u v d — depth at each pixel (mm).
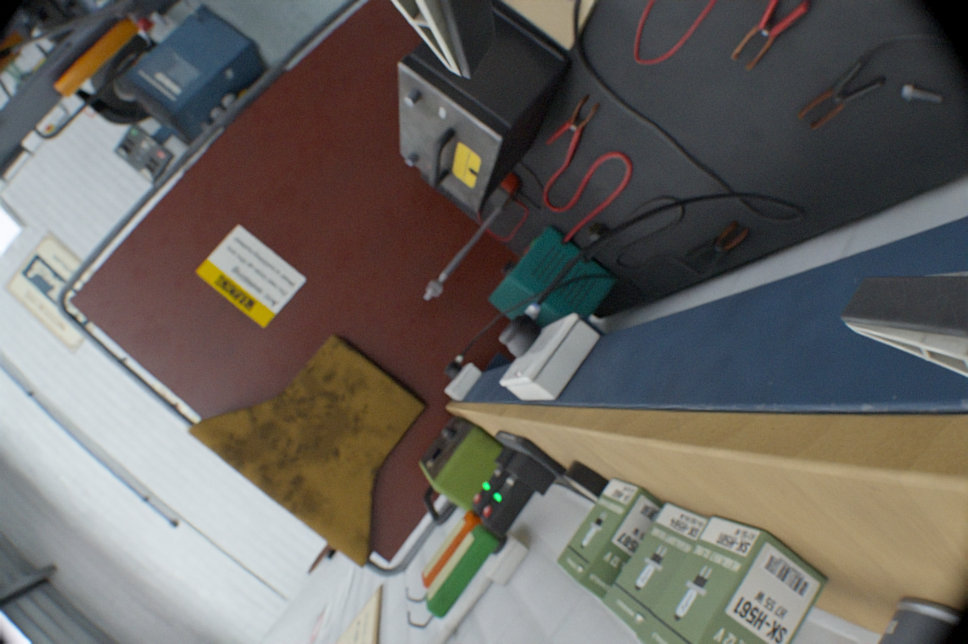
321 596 2515
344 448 1244
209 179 1304
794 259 693
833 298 186
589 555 353
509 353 1381
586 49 635
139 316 1234
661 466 266
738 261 791
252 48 3507
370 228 1356
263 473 1203
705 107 591
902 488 114
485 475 944
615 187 845
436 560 651
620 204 875
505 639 670
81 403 3595
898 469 114
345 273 1331
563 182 933
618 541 350
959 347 60
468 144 689
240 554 3649
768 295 236
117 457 3589
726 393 212
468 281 1390
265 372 1265
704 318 285
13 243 3644
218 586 3589
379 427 1261
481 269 1402
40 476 3461
